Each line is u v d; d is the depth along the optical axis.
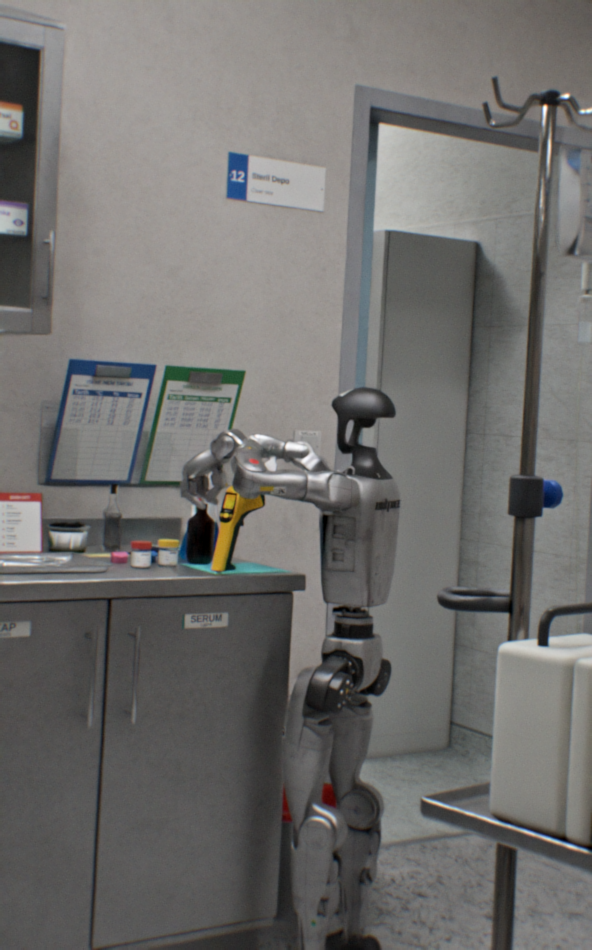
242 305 3.819
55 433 3.490
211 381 3.647
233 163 3.780
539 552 5.119
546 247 1.660
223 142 3.764
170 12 3.664
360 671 3.196
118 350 3.628
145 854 3.089
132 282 3.641
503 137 4.332
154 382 3.688
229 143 3.774
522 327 5.232
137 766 3.067
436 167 5.688
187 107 3.702
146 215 3.653
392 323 5.255
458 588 1.753
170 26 3.665
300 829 3.150
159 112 3.660
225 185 3.774
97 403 3.514
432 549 5.408
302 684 3.139
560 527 5.033
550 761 1.459
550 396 5.097
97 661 3.004
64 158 3.525
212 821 3.175
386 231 5.222
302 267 3.917
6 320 3.124
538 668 1.472
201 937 3.196
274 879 3.272
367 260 4.236
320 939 3.155
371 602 3.199
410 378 5.312
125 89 3.605
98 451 3.570
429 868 4.076
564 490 5.022
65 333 3.548
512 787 1.493
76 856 3.001
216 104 3.748
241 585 3.143
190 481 3.247
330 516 3.182
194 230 3.730
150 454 3.651
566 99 1.642
